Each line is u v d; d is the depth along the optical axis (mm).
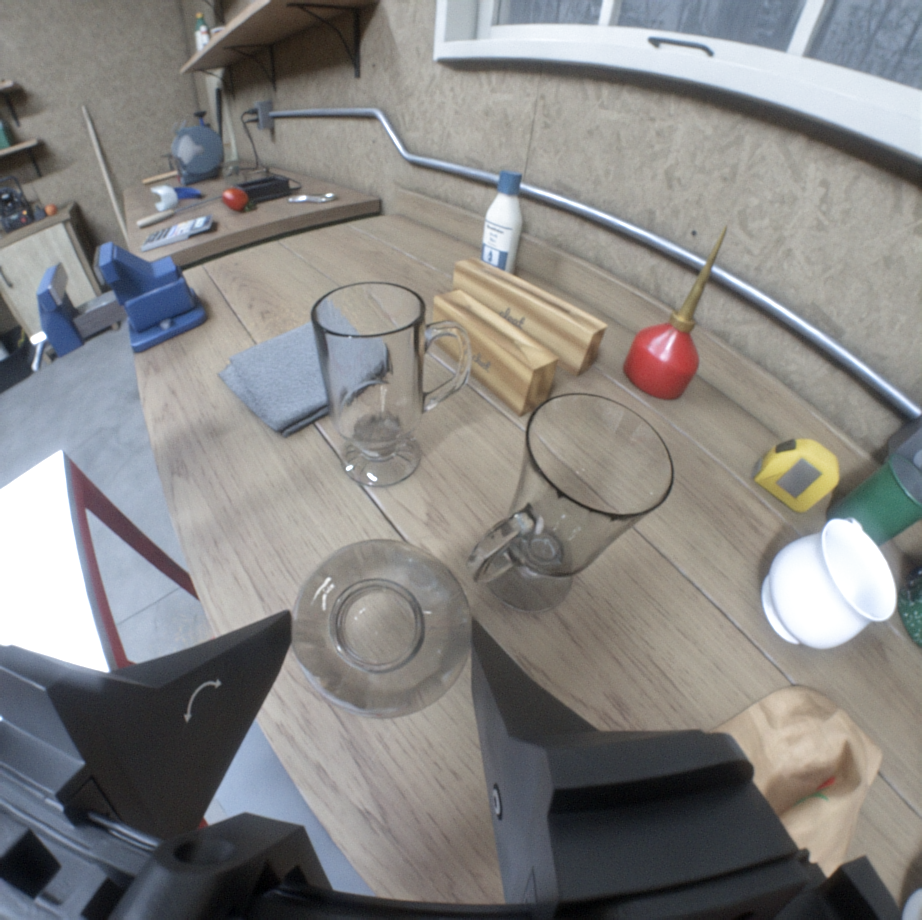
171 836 54
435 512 314
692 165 349
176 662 73
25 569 256
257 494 311
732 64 230
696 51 286
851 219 243
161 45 1314
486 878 153
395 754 200
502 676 78
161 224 794
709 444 389
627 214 456
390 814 176
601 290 537
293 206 823
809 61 209
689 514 326
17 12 768
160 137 1717
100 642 234
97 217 1780
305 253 641
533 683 74
